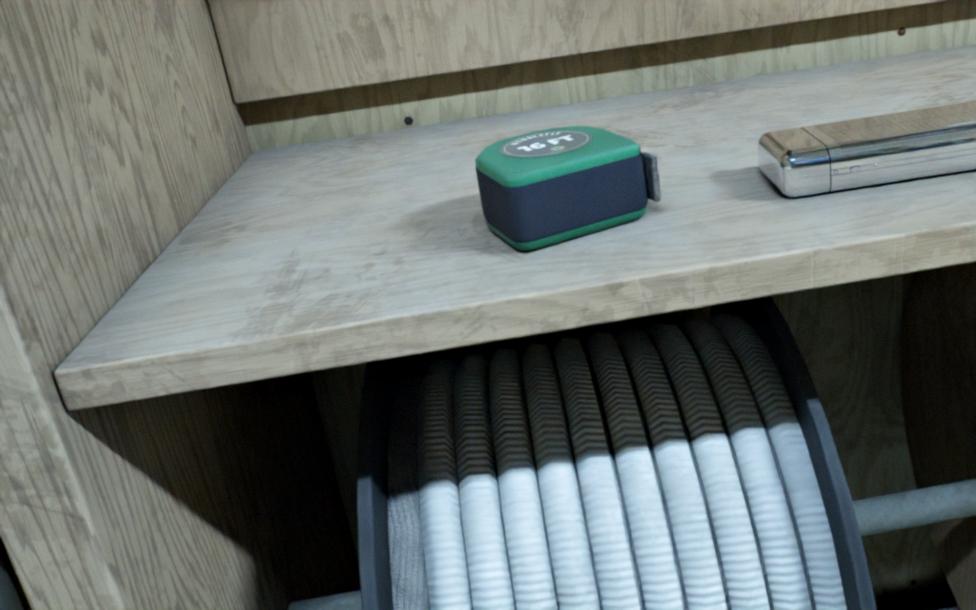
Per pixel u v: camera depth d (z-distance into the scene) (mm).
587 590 497
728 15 707
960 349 718
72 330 405
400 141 684
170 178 544
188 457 507
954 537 786
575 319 399
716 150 559
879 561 927
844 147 453
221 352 386
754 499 519
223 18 666
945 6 746
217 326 402
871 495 899
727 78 745
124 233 471
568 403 569
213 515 529
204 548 509
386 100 719
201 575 499
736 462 535
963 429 735
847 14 717
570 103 737
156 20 561
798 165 451
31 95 401
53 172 410
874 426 872
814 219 433
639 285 397
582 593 496
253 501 598
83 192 434
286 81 685
